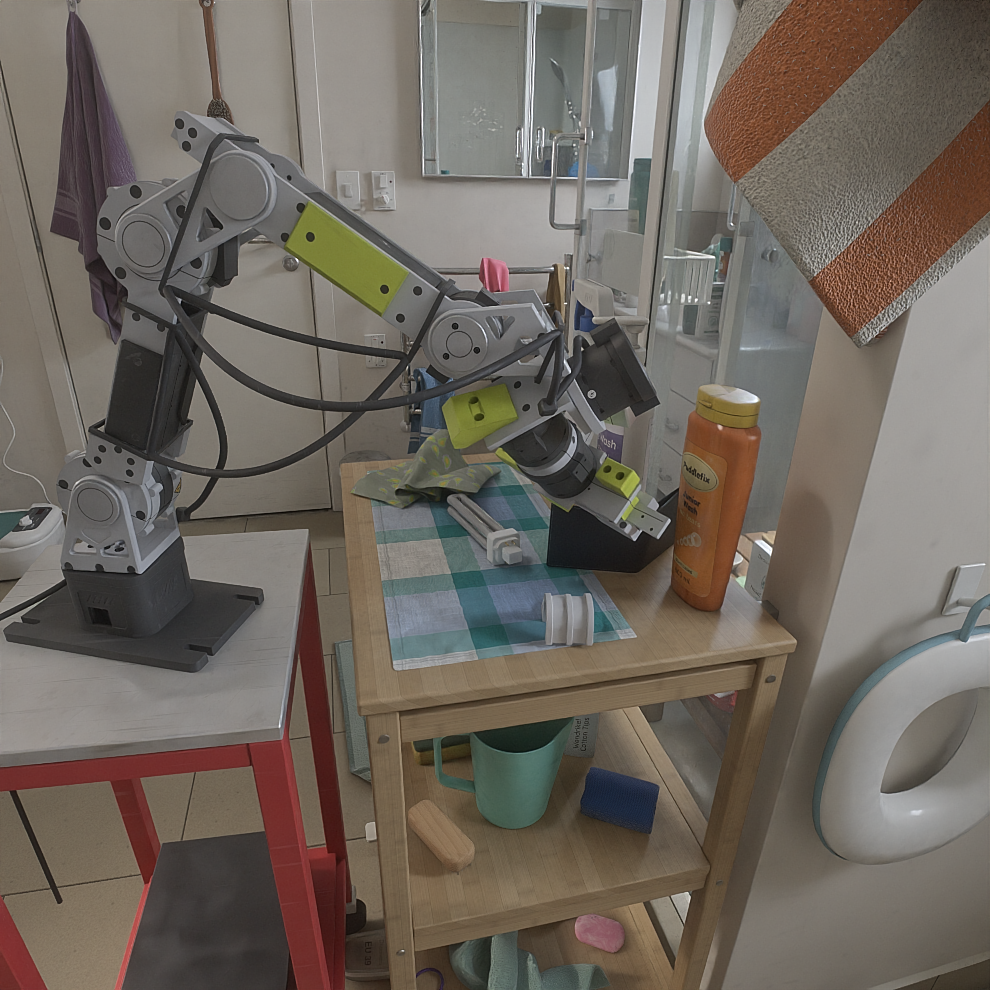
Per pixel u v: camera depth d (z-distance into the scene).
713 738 1.374
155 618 0.635
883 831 0.712
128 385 0.534
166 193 0.469
